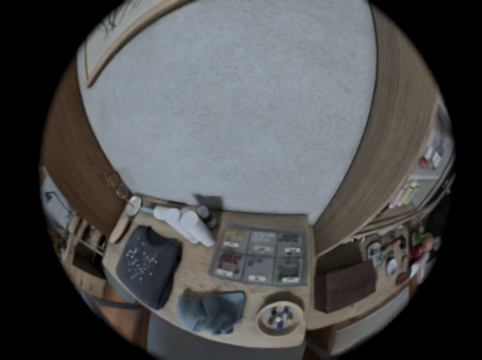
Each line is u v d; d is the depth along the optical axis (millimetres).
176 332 275
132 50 108
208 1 66
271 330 140
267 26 105
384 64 69
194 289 243
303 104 188
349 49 95
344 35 79
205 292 239
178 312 149
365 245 338
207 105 211
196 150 286
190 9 74
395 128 97
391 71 62
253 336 129
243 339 121
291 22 92
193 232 269
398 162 98
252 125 230
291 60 141
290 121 214
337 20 62
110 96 178
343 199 272
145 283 192
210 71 167
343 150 230
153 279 214
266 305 208
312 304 234
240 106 208
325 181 299
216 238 374
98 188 320
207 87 187
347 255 339
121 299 382
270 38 120
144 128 254
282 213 425
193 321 131
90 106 182
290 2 62
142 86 177
